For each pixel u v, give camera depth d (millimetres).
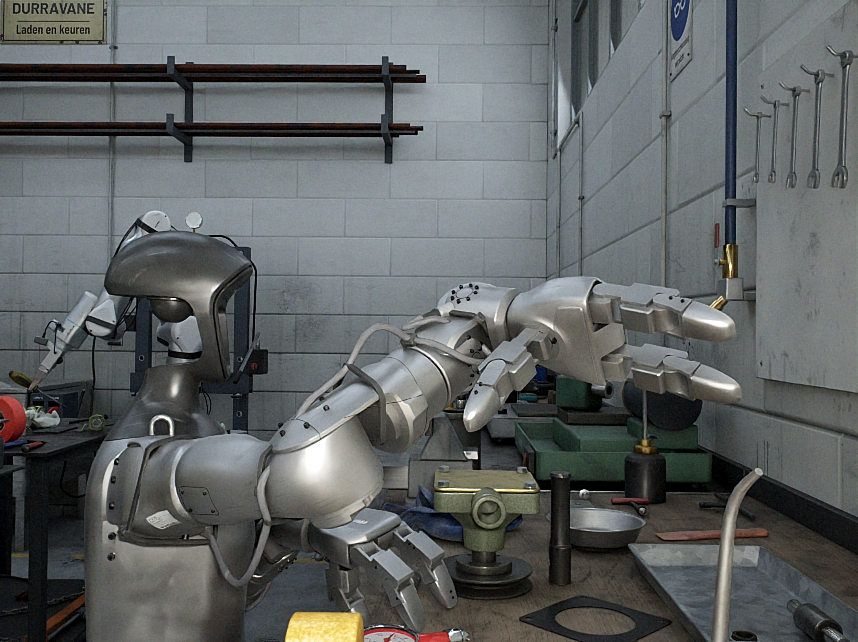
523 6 5157
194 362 765
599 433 1831
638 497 1533
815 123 1274
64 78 5082
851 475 1245
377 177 5162
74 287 5200
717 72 1887
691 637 860
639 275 2635
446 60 5161
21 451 2404
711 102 1927
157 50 5207
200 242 766
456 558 1037
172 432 723
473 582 974
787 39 1497
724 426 1814
